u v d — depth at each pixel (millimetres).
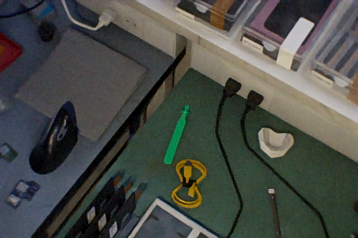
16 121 1301
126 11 1387
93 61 1377
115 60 1371
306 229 1196
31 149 1266
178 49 1404
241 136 1306
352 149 1258
